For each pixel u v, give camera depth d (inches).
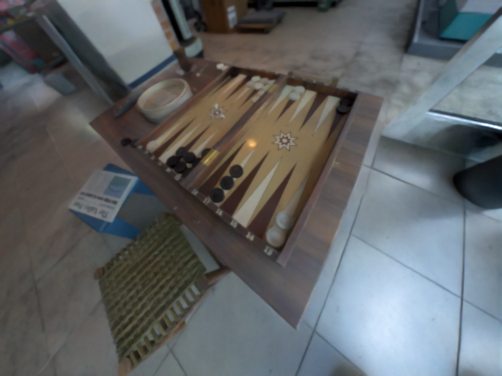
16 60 114.46
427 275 20.15
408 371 15.95
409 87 40.98
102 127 21.28
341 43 60.91
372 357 17.07
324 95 16.89
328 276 22.18
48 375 20.35
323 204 10.85
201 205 12.34
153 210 32.97
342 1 92.28
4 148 60.34
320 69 52.47
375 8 77.87
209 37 90.50
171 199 13.07
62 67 116.46
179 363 19.55
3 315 25.63
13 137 64.36
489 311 17.13
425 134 28.16
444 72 20.47
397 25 63.10
